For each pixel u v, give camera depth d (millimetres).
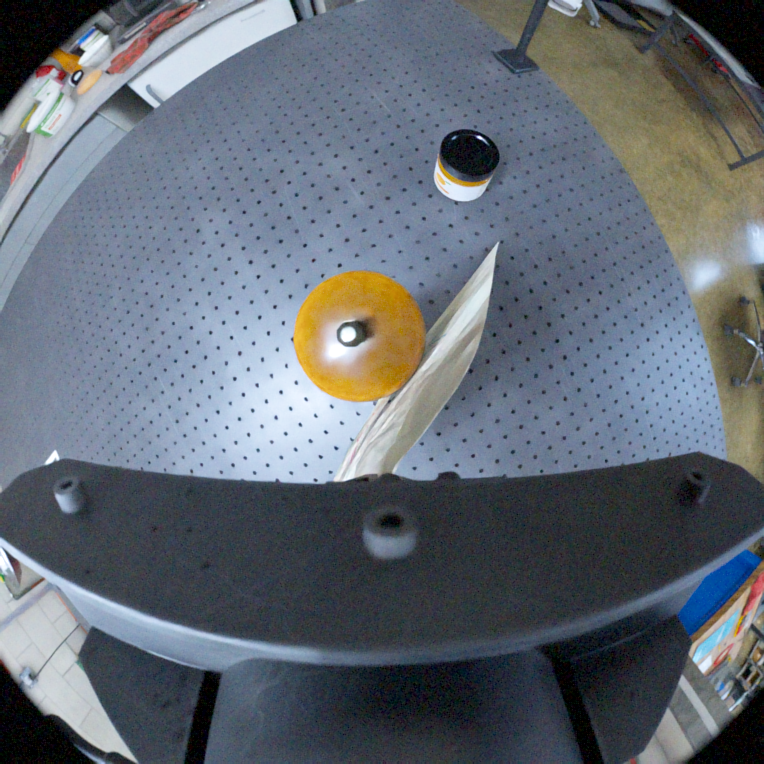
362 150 416
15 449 498
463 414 456
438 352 160
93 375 464
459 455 463
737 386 1263
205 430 468
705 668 710
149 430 472
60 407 475
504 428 457
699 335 431
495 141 408
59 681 460
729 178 1114
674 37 804
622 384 446
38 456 494
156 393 464
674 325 431
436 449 463
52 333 458
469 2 1045
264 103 405
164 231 434
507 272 433
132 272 442
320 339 156
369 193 424
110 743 398
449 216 426
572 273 430
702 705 317
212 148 416
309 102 405
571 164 408
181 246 437
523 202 420
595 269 427
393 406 175
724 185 1130
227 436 468
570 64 1098
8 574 551
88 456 484
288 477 473
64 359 463
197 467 476
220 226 433
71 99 321
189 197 427
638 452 457
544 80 385
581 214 418
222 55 538
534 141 405
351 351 155
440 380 113
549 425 455
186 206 429
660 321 432
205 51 486
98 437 478
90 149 528
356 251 435
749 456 1333
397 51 387
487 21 1074
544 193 416
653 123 1119
